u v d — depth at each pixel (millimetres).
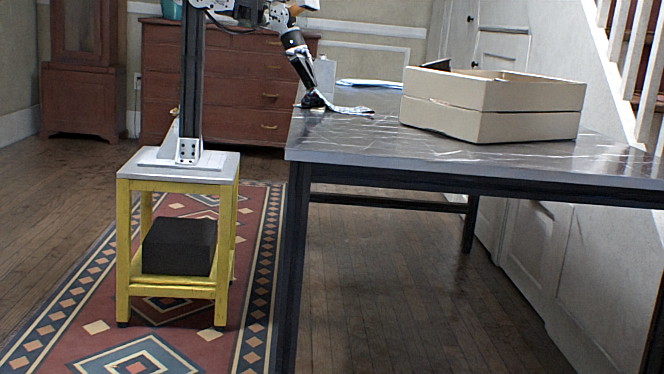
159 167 1809
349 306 2133
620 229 1679
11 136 3923
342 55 4372
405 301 2212
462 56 3451
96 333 1802
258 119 4000
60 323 1838
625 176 1138
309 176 1130
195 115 1857
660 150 1563
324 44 4344
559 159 1239
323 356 1803
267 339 1856
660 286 1245
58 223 2652
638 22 1710
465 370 1798
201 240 1896
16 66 3956
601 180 1137
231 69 3910
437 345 1926
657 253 1505
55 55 4046
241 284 2213
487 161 1155
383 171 1131
